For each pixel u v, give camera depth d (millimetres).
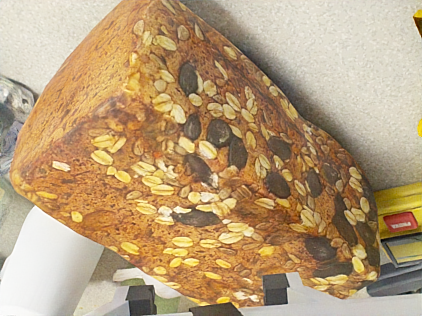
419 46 401
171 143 331
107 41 358
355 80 430
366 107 445
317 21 401
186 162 341
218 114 351
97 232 392
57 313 523
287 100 427
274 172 367
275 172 367
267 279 238
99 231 392
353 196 431
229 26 416
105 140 328
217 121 346
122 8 376
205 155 334
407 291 552
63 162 343
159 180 351
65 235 556
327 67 426
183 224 378
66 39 450
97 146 332
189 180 350
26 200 606
